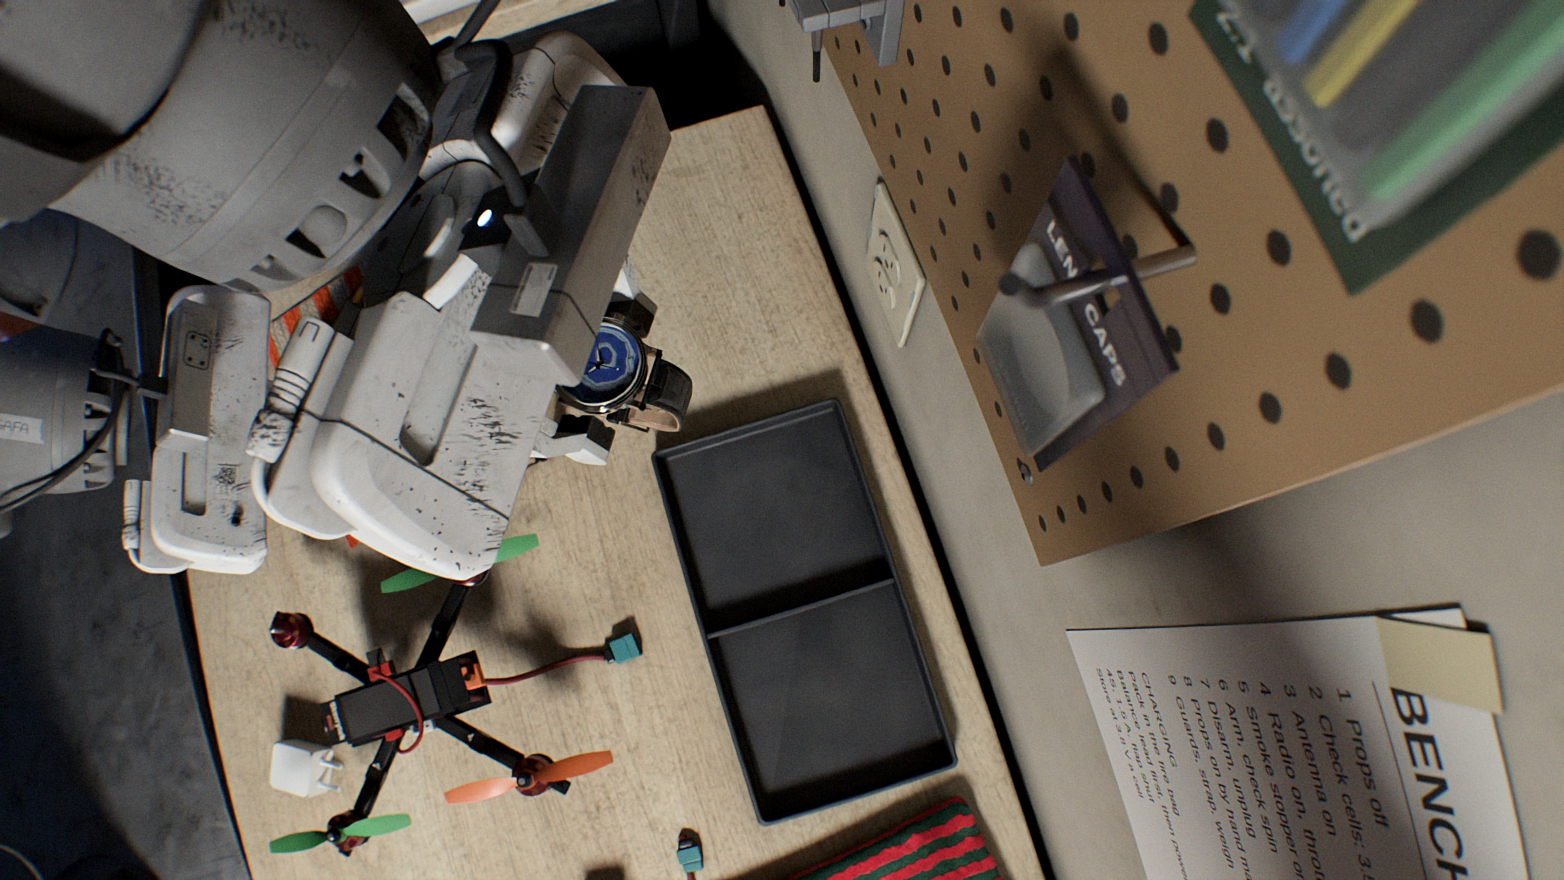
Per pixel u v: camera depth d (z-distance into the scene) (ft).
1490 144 0.222
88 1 0.334
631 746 1.979
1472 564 0.423
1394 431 0.391
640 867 1.897
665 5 2.744
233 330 1.628
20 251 2.371
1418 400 0.366
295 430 0.709
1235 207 0.477
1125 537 0.812
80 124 0.375
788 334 2.246
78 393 1.268
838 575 2.063
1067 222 0.561
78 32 0.339
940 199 1.059
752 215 2.344
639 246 2.330
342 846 1.686
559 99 0.933
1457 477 0.423
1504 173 0.220
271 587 2.104
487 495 0.859
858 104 1.287
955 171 0.967
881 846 1.828
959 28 0.798
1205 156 0.489
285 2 0.516
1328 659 0.605
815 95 1.901
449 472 0.816
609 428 1.070
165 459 1.425
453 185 0.856
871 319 2.150
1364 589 0.543
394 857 1.907
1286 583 0.652
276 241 0.611
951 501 1.898
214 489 1.472
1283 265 0.448
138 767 2.110
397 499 0.760
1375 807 0.565
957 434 1.658
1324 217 0.329
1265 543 0.672
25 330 1.237
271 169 0.562
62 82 0.348
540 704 2.011
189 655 2.225
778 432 2.163
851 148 1.740
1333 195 0.318
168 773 2.106
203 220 0.562
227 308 1.636
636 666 2.031
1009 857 1.874
